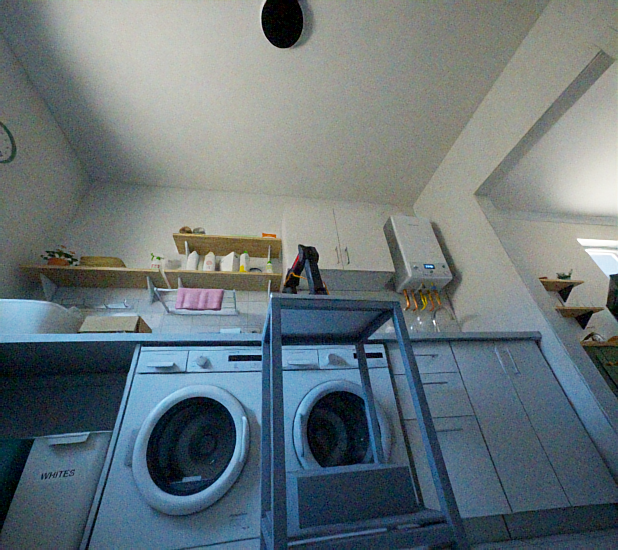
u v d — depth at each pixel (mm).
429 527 664
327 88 2067
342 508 700
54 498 1020
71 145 2302
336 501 705
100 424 1611
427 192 2899
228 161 2526
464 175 2385
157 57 1841
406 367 885
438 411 1396
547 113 1736
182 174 2606
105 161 2439
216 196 2748
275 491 635
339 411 1691
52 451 1082
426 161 2671
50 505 1010
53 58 1822
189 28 1730
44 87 1953
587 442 1441
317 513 684
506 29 1858
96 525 977
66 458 1078
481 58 1980
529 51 1868
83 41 1758
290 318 1060
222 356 1347
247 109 2153
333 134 2377
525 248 3107
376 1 1688
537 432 1424
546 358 1680
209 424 1547
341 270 2123
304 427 1204
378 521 677
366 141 2453
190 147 2384
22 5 1620
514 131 1938
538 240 3222
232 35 1770
